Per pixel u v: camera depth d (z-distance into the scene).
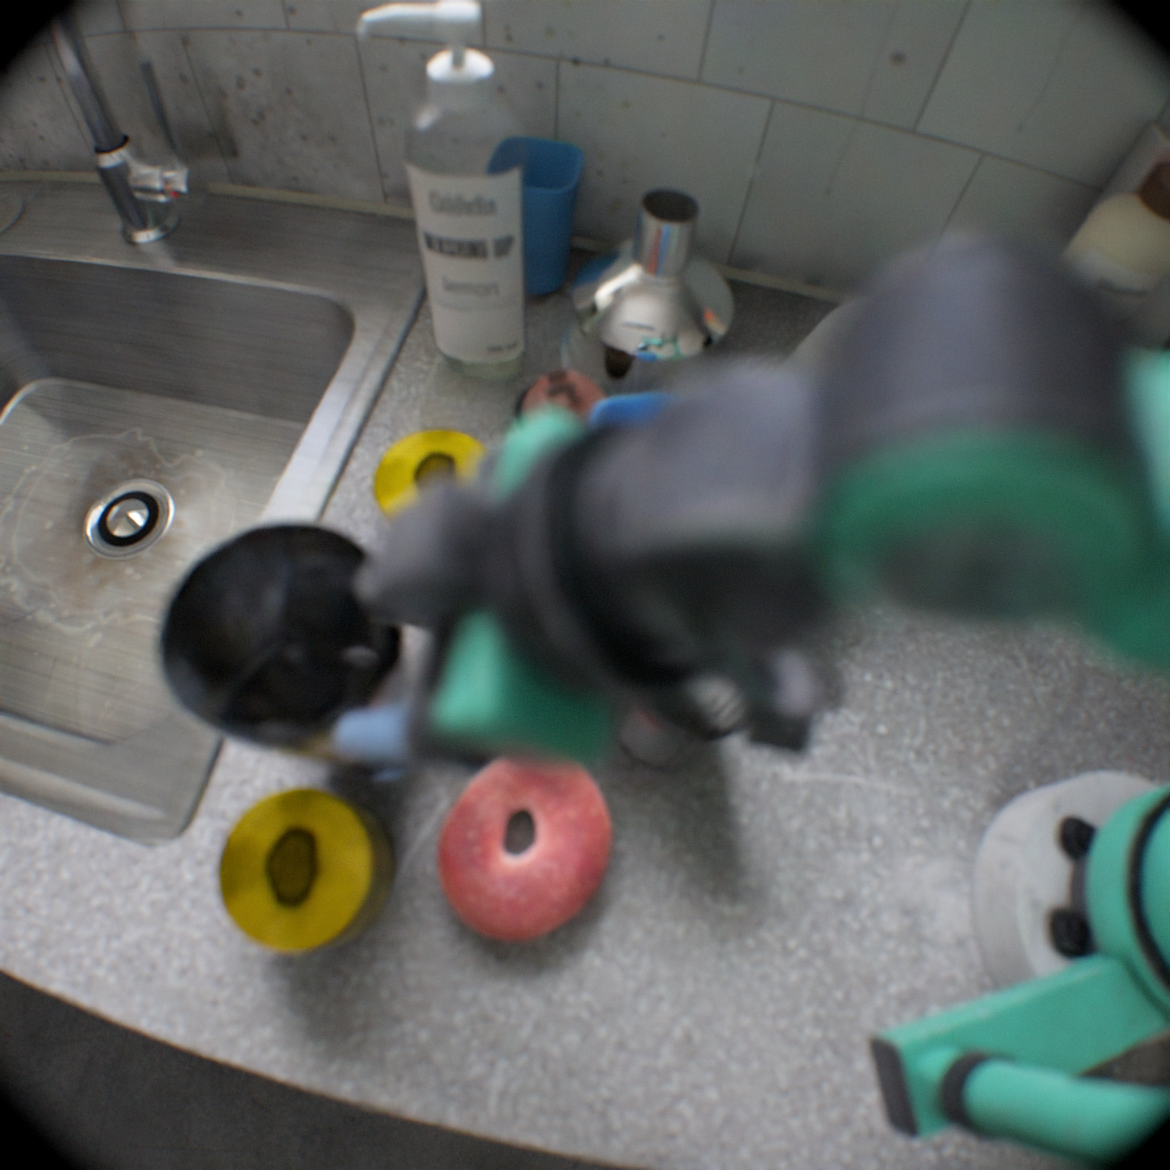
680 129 0.463
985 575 0.074
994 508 0.067
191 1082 0.995
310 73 0.469
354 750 0.197
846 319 0.089
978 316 0.072
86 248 0.535
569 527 0.125
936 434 0.068
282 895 0.295
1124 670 0.429
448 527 0.138
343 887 0.299
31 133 0.537
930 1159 0.302
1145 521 0.066
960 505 0.069
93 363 0.650
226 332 0.580
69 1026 1.006
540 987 0.330
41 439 0.648
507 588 0.121
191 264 0.530
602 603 0.119
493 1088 0.309
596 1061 0.317
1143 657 0.090
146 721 0.536
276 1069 0.304
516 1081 0.311
